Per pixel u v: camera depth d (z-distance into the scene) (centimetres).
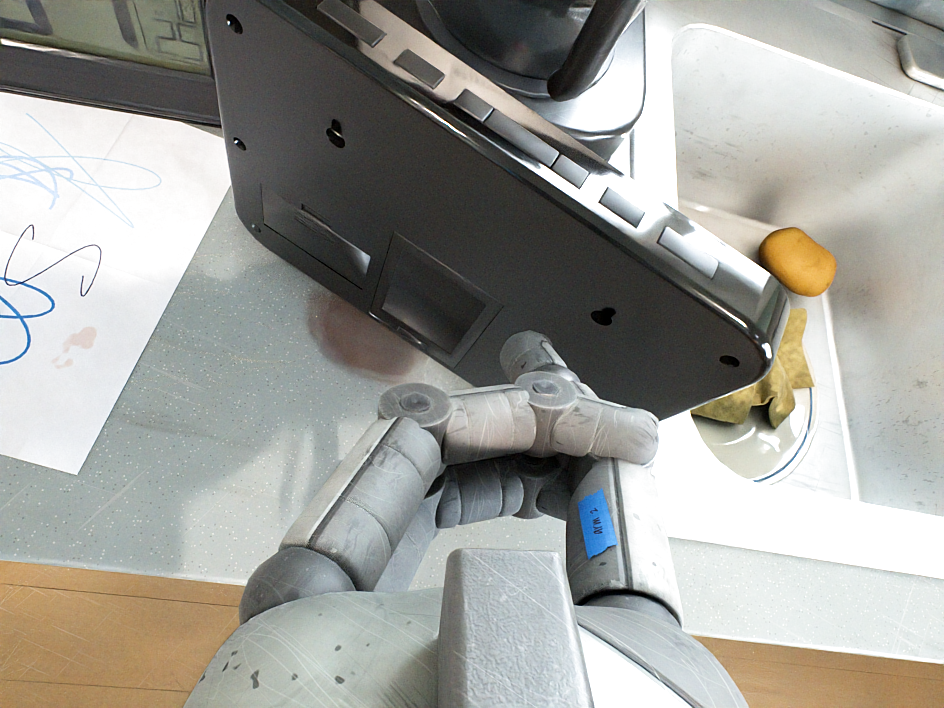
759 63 53.0
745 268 19.1
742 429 59.9
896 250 63.6
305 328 31.1
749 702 124.7
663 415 24.7
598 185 18.6
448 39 35.2
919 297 60.0
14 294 27.8
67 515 25.3
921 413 57.3
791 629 32.7
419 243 23.8
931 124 57.2
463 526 29.7
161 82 30.3
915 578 36.2
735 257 19.1
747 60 52.8
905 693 135.6
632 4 25.8
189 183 32.2
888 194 64.1
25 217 29.1
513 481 15.0
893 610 35.0
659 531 12.1
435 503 14.3
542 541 30.6
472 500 14.6
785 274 66.0
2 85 30.1
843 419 64.7
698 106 57.7
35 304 27.8
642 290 19.3
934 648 34.8
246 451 28.2
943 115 56.2
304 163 23.4
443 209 21.2
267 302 31.1
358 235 25.7
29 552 24.5
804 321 62.1
